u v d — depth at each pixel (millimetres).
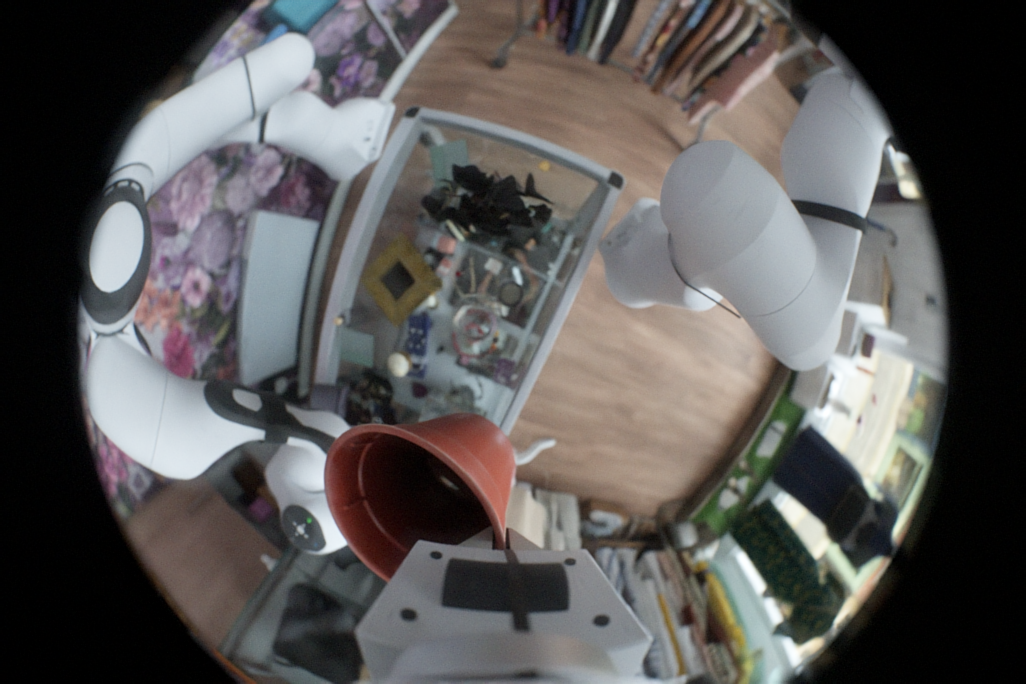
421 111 428
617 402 1500
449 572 75
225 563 310
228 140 160
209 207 456
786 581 493
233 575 297
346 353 549
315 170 961
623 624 52
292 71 130
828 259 103
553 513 1336
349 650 255
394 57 895
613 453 1576
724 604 657
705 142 127
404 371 526
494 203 320
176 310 432
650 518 1712
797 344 144
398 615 52
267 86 119
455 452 173
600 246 473
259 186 671
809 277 111
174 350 445
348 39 532
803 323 129
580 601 70
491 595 68
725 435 1532
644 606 774
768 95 870
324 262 1370
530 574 78
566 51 832
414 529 228
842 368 903
